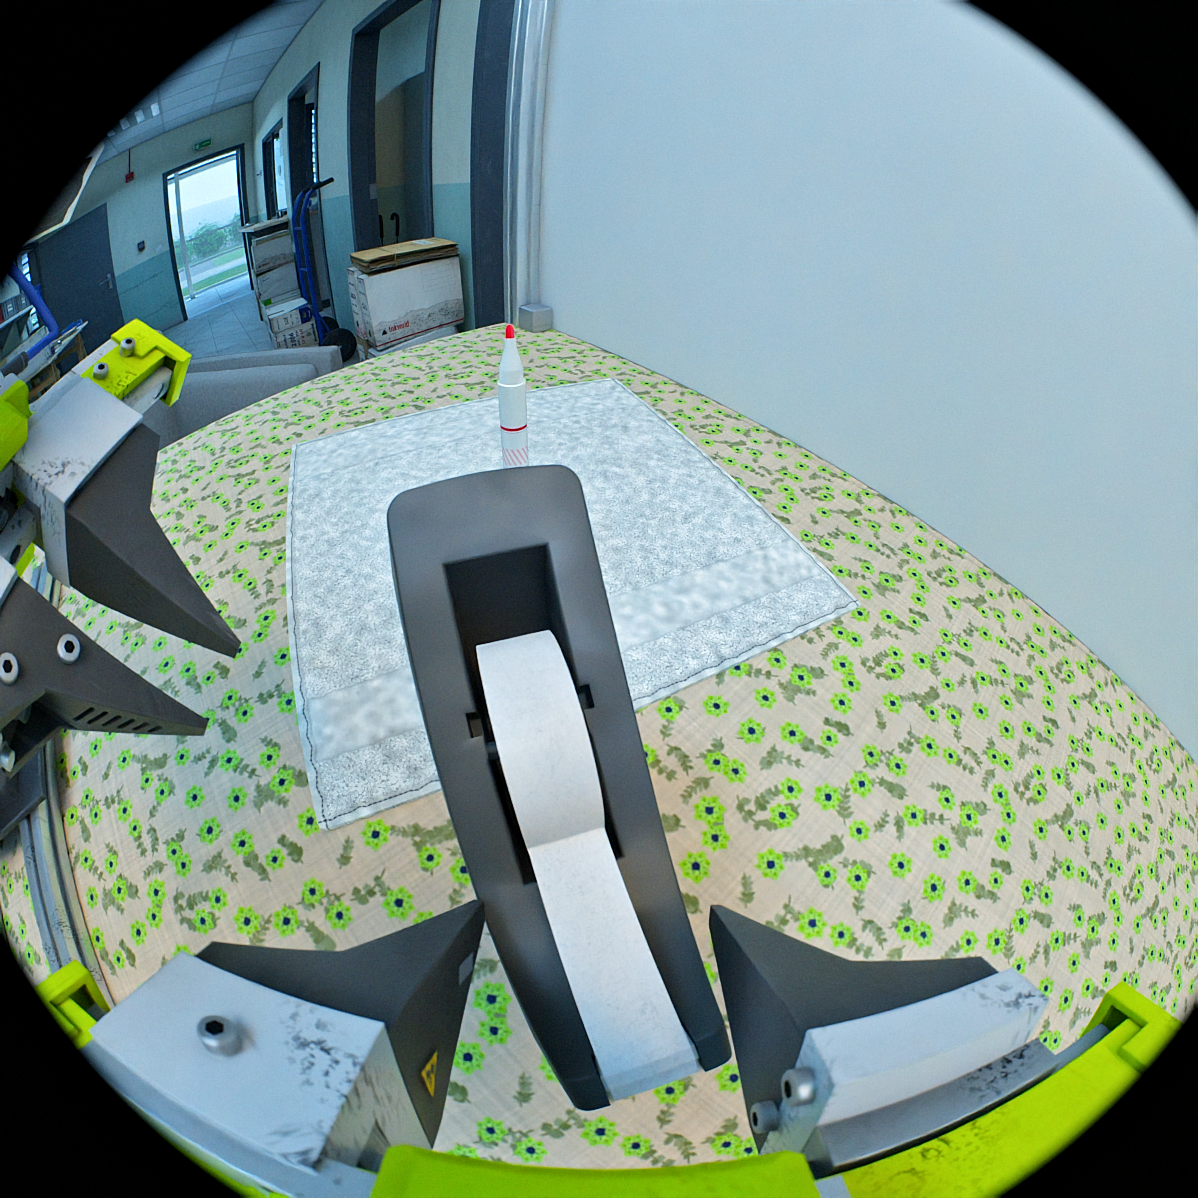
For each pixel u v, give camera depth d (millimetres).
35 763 154
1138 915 177
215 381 1048
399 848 215
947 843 232
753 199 383
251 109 2548
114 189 1922
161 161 2187
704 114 349
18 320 1406
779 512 420
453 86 974
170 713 84
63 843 154
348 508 374
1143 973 143
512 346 249
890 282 342
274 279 2955
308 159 3631
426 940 78
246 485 397
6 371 55
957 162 230
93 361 84
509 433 286
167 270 3302
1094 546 309
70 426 69
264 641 286
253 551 340
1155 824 223
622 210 494
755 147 343
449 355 611
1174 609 256
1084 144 130
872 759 268
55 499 64
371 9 854
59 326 2329
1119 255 173
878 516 434
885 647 327
